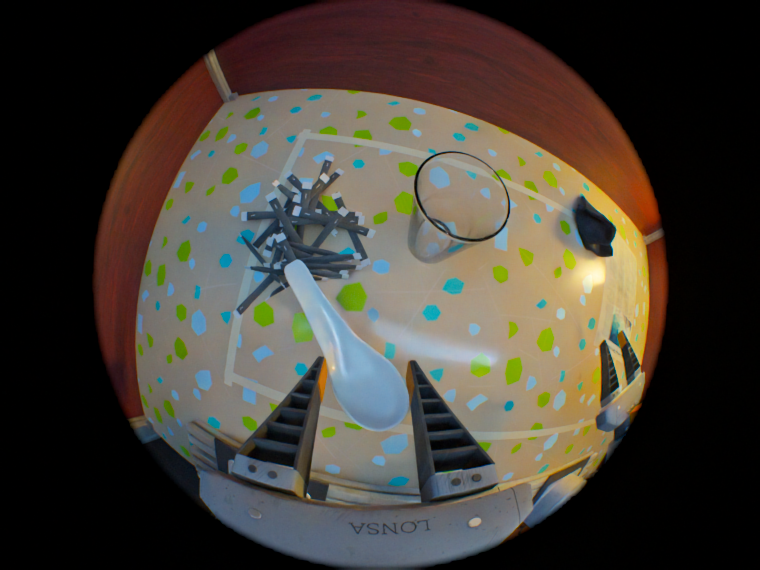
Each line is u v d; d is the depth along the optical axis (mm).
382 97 389
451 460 98
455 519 54
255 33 174
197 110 306
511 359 327
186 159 359
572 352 331
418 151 370
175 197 345
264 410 302
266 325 321
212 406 296
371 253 341
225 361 310
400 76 334
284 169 356
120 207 194
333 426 304
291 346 319
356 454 299
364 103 384
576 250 359
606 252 333
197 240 334
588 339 336
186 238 334
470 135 382
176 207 342
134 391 253
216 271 329
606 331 339
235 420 296
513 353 328
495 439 307
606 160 288
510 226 357
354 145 367
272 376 311
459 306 336
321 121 374
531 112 310
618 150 223
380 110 382
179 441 272
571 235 363
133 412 214
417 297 335
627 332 342
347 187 355
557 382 323
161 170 293
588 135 266
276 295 328
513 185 370
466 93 334
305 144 365
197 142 366
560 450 300
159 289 318
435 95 364
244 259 333
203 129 369
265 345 317
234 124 372
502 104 326
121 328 244
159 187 309
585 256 359
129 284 276
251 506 50
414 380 144
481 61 241
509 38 147
